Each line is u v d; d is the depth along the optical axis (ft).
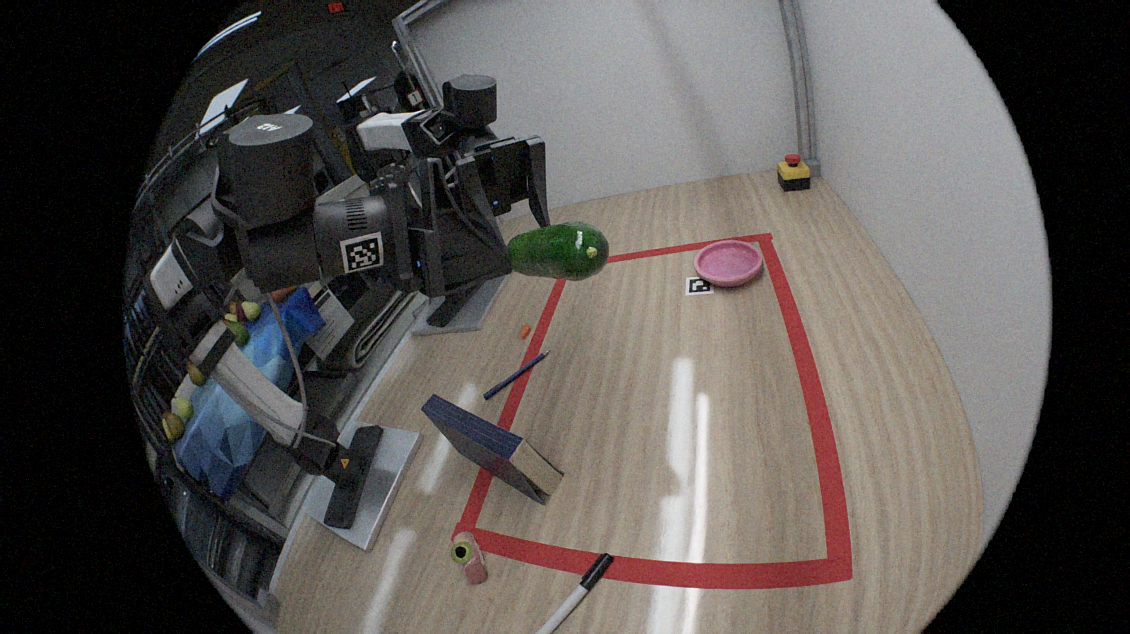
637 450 1.381
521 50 2.603
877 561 0.719
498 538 1.242
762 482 1.105
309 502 1.549
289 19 6.056
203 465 1.892
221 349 0.979
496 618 0.981
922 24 0.610
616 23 2.328
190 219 0.469
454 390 2.006
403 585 1.138
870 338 1.348
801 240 2.025
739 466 1.184
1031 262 0.436
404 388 2.171
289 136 0.461
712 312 1.829
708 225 2.486
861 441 1.052
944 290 1.070
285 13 5.788
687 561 0.989
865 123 1.530
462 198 1.267
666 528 1.102
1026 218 0.425
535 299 2.459
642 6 2.191
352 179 4.953
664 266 2.273
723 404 1.407
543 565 1.114
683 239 2.446
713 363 1.583
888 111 1.232
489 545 1.225
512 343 2.170
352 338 4.793
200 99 4.963
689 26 2.228
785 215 2.283
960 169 0.794
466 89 1.178
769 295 1.778
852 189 1.968
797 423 1.218
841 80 1.647
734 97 2.541
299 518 1.534
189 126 5.662
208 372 0.893
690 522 1.091
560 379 1.819
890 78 1.092
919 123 0.994
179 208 7.872
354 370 4.738
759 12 1.998
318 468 1.360
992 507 0.484
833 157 2.180
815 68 1.990
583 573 1.056
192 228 0.496
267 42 5.888
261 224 0.532
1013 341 0.579
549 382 1.827
